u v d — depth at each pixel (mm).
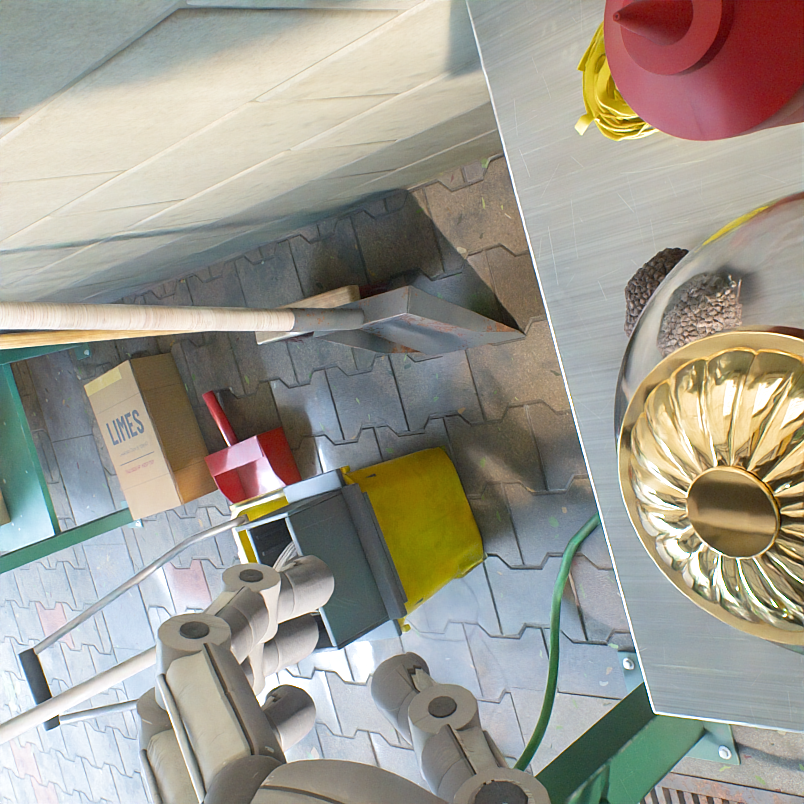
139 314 1348
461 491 1933
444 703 263
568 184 607
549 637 1887
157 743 233
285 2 633
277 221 1838
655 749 1587
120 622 3078
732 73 325
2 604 3672
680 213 563
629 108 525
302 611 265
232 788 185
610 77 562
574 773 1496
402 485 1824
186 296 2419
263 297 2220
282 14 661
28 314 1244
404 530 1795
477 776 237
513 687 1983
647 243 581
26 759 3870
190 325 1406
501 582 1935
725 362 275
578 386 638
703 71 327
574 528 1781
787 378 263
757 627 294
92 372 2819
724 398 270
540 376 1750
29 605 3511
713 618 613
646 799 1818
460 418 1903
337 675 2377
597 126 585
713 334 282
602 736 1583
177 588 2792
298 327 1536
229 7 628
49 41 591
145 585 2914
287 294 2161
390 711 274
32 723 1378
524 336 1747
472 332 1751
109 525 2785
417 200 1844
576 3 575
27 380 3104
